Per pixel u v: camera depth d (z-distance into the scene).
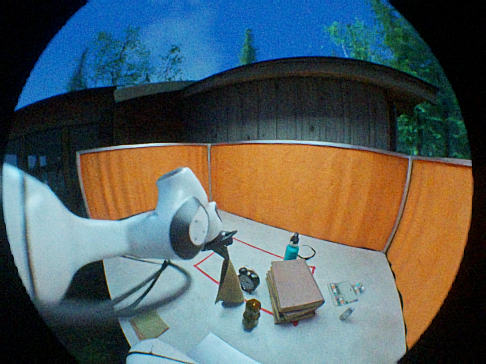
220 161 1.435
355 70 0.440
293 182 1.016
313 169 0.899
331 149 0.788
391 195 0.549
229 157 1.360
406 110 0.416
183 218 0.183
